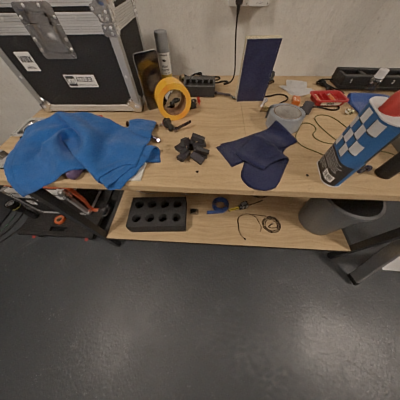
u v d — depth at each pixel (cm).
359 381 76.7
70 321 90.9
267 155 44.2
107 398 75.0
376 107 29.3
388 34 62.5
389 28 61.2
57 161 40.9
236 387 76.3
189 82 66.2
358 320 89.2
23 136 49.1
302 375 78.1
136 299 96.2
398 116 27.5
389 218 122.1
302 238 94.3
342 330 87.0
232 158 45.1
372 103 29.6
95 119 51.3
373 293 96.0
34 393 76.2
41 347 85.1
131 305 94.6
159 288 99.1
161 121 56.4
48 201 60.4
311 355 81.9
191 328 88.4
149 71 51.4
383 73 56.5
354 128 33.0
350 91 65.9
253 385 76.5
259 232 96.7
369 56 68.2
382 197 39.2
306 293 96.5
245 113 58.3
